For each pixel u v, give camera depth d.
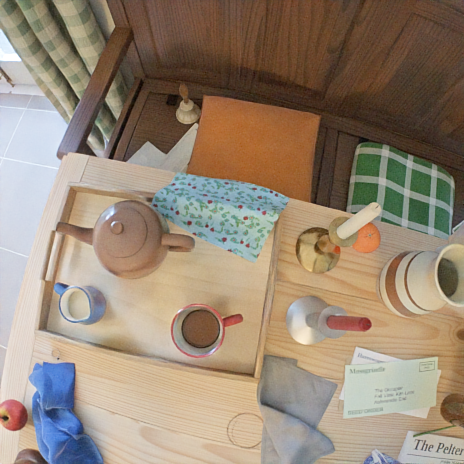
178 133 1.047
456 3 0.517
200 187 0.676
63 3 0.666
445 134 0.982
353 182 0.979
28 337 0.616
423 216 0.938
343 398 0.603
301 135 0.943
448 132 0.966
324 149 1.048
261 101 1.081
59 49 0.855
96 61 0.913
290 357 0.624
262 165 0.909
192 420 0.593
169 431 0.587
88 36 0.807
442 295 0.430
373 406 0.597
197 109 1.051
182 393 0.604
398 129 1.048
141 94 1.080
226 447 0.583
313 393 0.608
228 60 0.941
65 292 0.543
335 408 0.603
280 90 1.030
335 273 0.661
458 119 0.887
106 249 0.533
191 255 0.653
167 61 0.999
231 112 0.942
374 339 0.634
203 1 0.729
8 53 1.666
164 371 0.613
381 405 0.597
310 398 0.606
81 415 0.586
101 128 1.312
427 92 0.832
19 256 1.397
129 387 0.603
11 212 1.442
